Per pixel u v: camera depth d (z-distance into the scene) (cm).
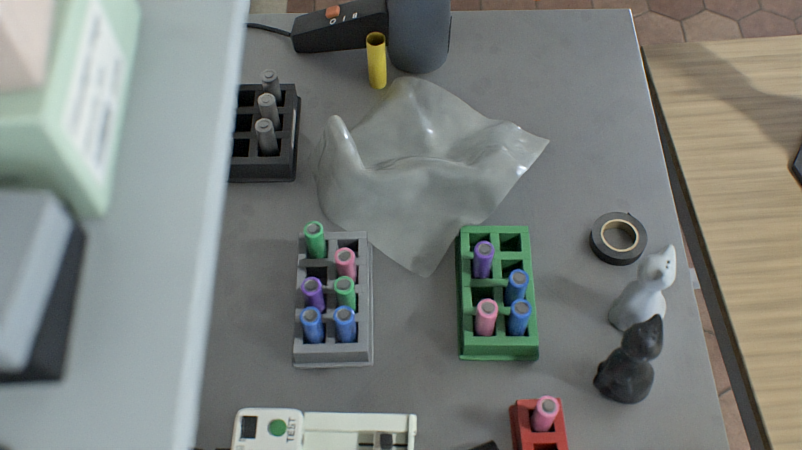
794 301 84.9
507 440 70.5
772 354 81.8
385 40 91.2
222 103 33.0
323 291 75.1
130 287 28.5
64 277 27.1
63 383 26.6
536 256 80.3
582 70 93.3
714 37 215.4
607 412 71.8
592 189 84.5
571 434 70.8
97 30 30.0
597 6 222.1
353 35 91.2
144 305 28.1
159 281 28.6
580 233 81.6
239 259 80.4
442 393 72.9
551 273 79.2
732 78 101.4
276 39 96.3
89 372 26.8
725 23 218.2
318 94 91.7
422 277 79.1
